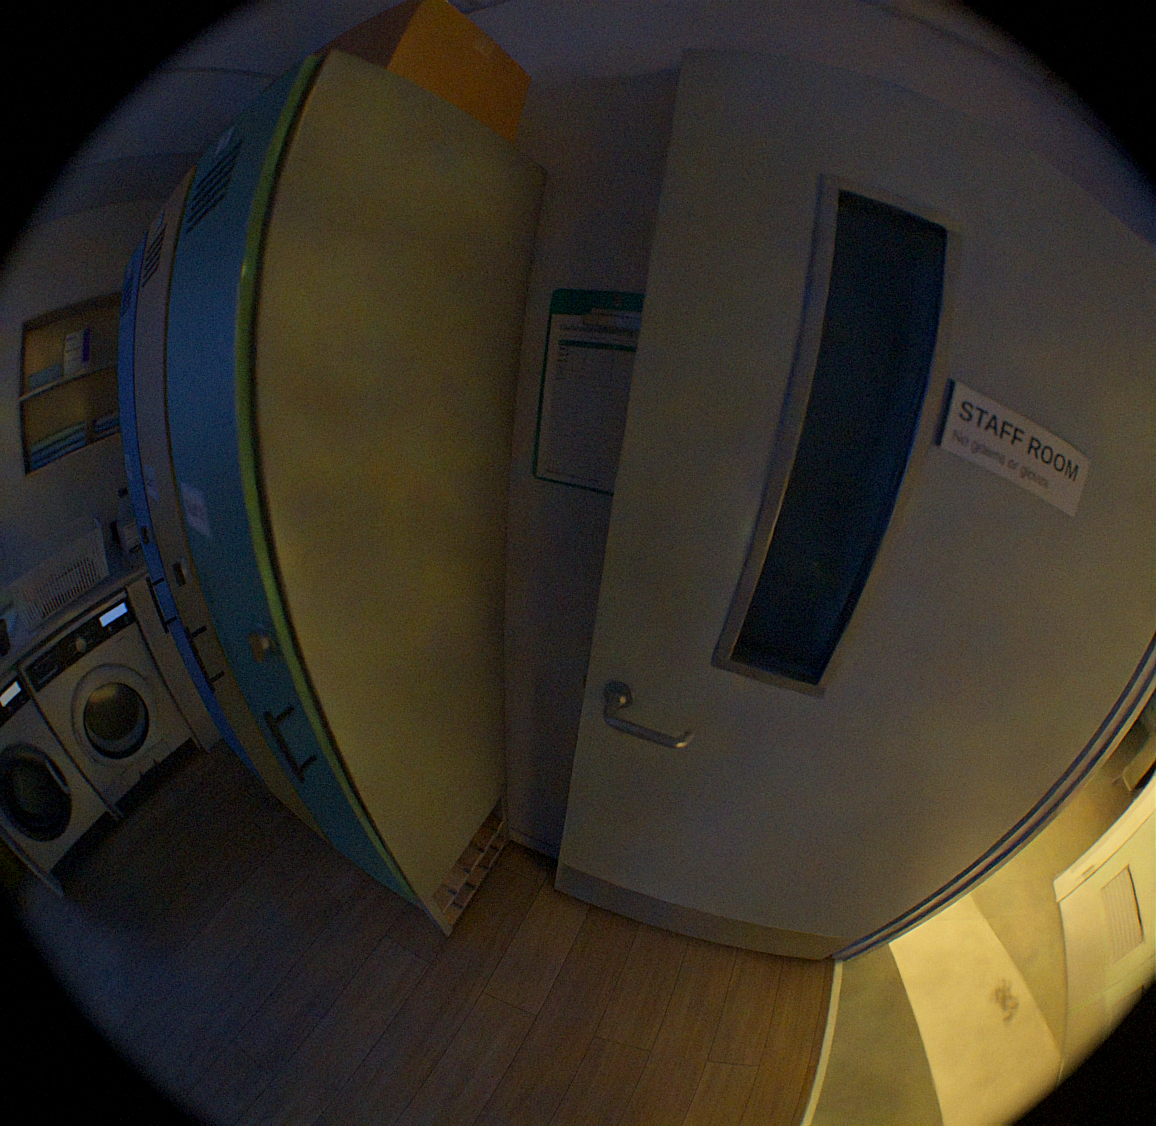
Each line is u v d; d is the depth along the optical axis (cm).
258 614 35.8
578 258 53.3
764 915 86.5
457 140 28.9
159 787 95.3
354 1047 50.3
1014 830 51.3
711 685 61.6
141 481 45.7
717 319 41.2
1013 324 26.3
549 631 85.2
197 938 54.7
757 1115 41.4
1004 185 16.7
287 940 73.8
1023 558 36.3
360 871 107.2
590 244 51.7
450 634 67.3
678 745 59.8
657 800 77.5
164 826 82.9
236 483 28.1
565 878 110.2
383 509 45.3
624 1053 67.4
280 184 16.1
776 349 40.3
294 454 31.1
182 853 78.8
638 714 69.2
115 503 96.9
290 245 20.9
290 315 24.7
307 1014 53.7
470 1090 48.9
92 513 76.4
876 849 63.7
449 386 49.1
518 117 37.1
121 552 92.3
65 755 48.3
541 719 97.9
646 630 61.7
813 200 30.3
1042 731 41.5
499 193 40.1
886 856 63.6
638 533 55.9
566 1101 50.4
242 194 15.4
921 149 20.2
